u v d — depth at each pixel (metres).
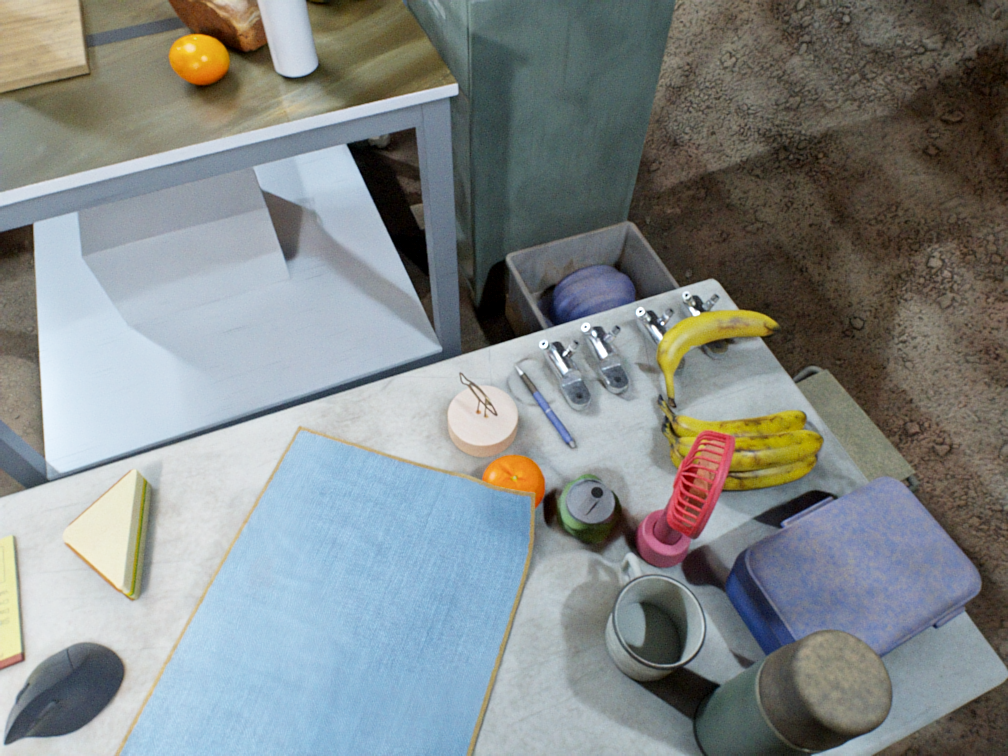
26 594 0.736
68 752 0.651
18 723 0.609
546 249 1.731
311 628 0.722
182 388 1.491
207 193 1.507
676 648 0.716
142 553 0.758
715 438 0.629
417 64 1.061
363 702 0.682
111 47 1.078
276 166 1.916
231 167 1.001
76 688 0.646
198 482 0.817
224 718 0.671
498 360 0.928
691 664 0.711
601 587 0.756
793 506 0.815
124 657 0.702
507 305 1.871
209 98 1.002
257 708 0.677
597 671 0.706
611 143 1.601
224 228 1.484
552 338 0.951
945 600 0.659
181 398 1.476
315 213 1.810
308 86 1.023
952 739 1.299
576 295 1.686
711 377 0.919
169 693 0.682
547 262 1.772
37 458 1.351
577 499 0.770
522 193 1.620
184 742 0.658
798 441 0.783
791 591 0.662
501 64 1.325
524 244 1.765
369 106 1.004
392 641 0.717
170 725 0.666
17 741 0.655
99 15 1.133
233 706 0.677
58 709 0.642
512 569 0.762
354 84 1.027
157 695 0.681
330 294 1.652
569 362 0.888
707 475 0.614
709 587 0.758
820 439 0.804
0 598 0.726
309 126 0.990
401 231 2.109
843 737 0.450
